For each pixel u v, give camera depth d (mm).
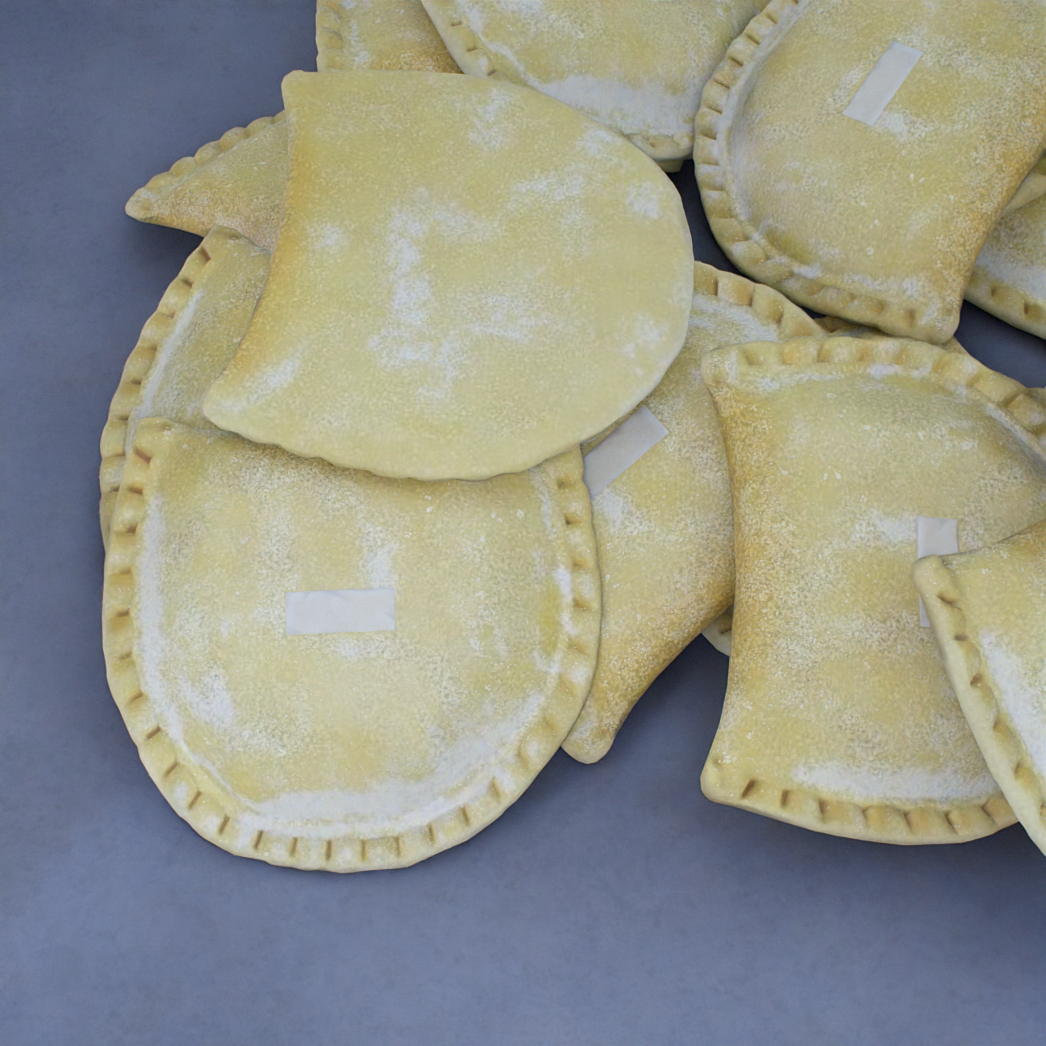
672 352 566
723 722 533
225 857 562
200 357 606
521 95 605
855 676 528
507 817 568
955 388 569
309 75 605
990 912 550
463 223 581
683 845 562
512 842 564
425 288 570
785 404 549
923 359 568
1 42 748
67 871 560
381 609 551
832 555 535
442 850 556
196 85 734
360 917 551
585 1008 536
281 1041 532
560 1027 533
